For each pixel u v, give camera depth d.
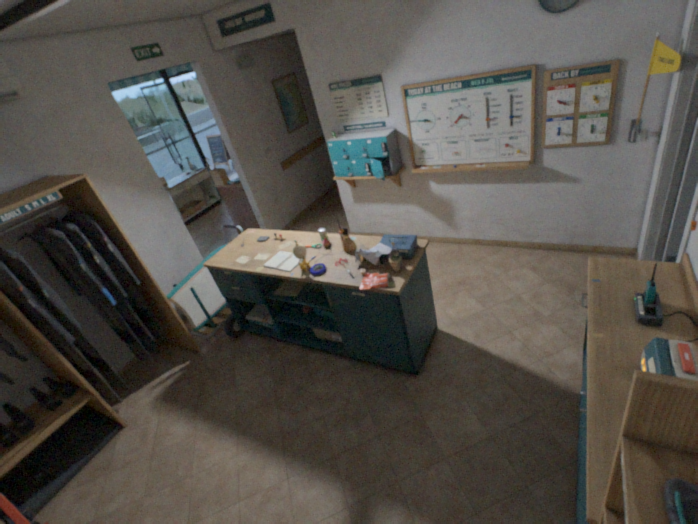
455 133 3.559
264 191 5.157
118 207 3.511
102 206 2.854
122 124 3.491
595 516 1.197
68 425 3.242
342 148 3.960
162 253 3.922
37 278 2.489
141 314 3.451
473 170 3.554
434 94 3.443
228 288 3.319
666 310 1.796
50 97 3.007
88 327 3.362
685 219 2.820
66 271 3.002
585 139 3.098
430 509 2.102
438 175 3.910
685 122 2.525
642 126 2.896
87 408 3.333
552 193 3.487
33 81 2.909
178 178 6.723
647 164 3.021
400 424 2.571
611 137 3.027
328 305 2.870
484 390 2.644
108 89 3.369
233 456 2.656
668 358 1.405
